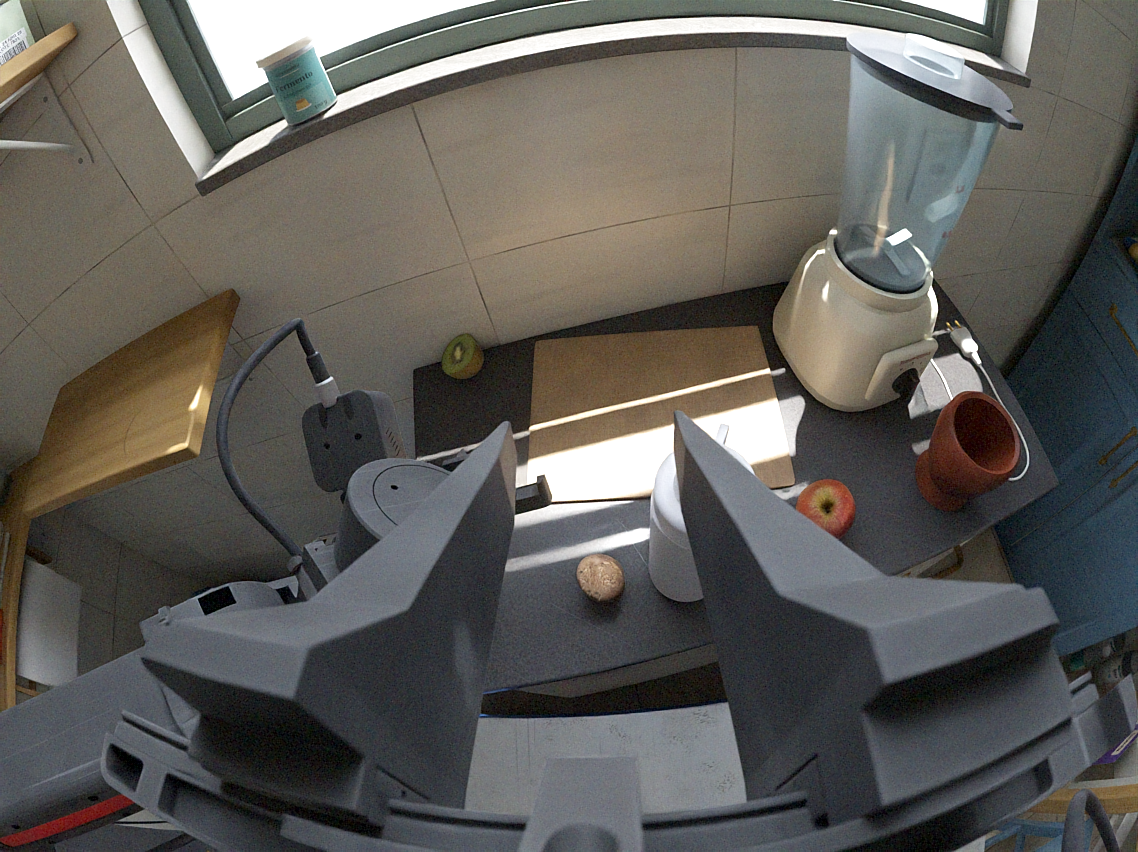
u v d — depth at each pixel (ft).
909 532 1.452
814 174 1.626
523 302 1.967
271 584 0.667
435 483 0.697
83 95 0.713
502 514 0.335
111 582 2.683
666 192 1.639
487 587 0.307
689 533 0.335
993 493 1.439
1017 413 1.573
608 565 1.489
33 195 0.851
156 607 3.124
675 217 1.739
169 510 2.681
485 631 0.303
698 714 1.276
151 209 1.163
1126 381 1.813
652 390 1.882
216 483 2.545
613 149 1.465
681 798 1.148
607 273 1.921
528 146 1.407
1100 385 2.108
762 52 1.193
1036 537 3.024
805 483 1.616
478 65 1.110
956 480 1.260
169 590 3.360
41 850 0.208
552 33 1.197
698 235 1.828
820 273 1.536
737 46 1.137
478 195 1.523
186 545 3.137
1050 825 1.488
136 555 3.070
